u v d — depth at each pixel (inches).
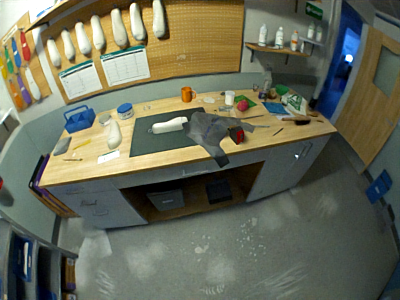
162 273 42.12
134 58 35.35
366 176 60.16
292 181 53.85
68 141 33.50
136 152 30.89
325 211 52.42
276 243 47.16
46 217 42.07
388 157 42.06
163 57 37.37
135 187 45.71
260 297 35.08
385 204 42.09
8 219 15.35
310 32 34.57
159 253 46.81
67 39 24.03
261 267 42.11
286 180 51.13
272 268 41.30
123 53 33.51
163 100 45.60
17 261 15.82
